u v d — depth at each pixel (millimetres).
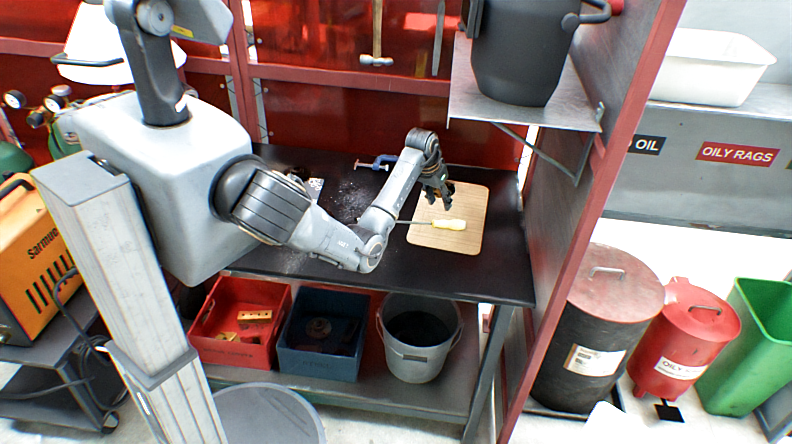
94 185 725
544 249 1433
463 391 1751
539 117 1027
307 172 1627
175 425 1064
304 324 1944
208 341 1707
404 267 1329
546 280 1369
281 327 1865
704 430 1917
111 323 930
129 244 790
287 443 1534
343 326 1946
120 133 775
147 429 1811
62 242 1524
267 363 1747
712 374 1937
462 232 1450
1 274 1316
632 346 1687
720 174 1658
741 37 1334
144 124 798
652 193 1737
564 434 1876
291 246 819
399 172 1136
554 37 942
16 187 1449
